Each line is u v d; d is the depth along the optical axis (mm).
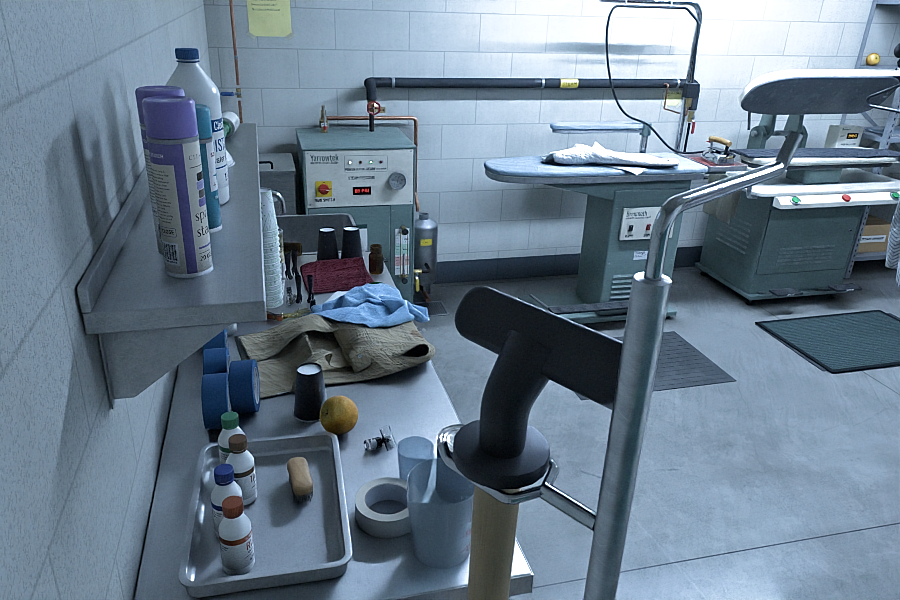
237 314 908
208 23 3568
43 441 699
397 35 3819
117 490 990
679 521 2531
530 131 4234
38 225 731
